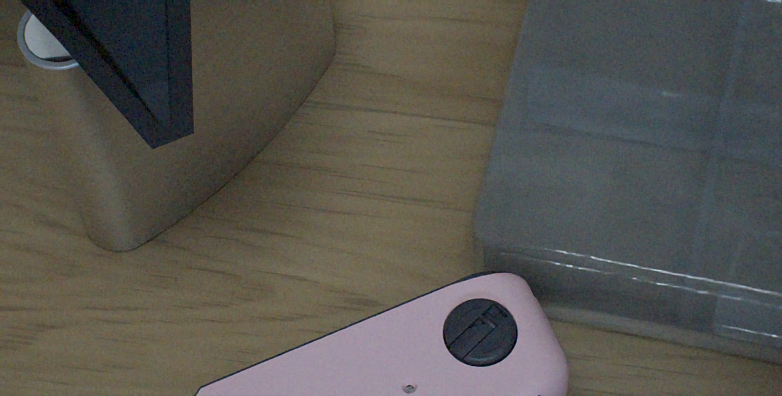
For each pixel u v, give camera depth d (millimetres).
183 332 587
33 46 519
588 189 602
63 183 611
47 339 588
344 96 620
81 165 557
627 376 574
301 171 609
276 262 595
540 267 591
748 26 625
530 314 520
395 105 618
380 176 607
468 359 512
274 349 583
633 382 573
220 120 581
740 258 589
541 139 610
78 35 453
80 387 580
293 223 601
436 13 632
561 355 518
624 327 581
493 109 616
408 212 601
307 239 598
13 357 586
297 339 584
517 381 510
